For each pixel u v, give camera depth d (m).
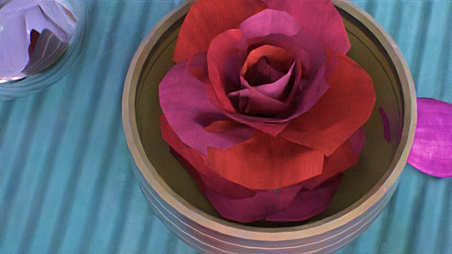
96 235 0.446
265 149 0.406
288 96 0.406
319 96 0.387
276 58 0.400
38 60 0.448
